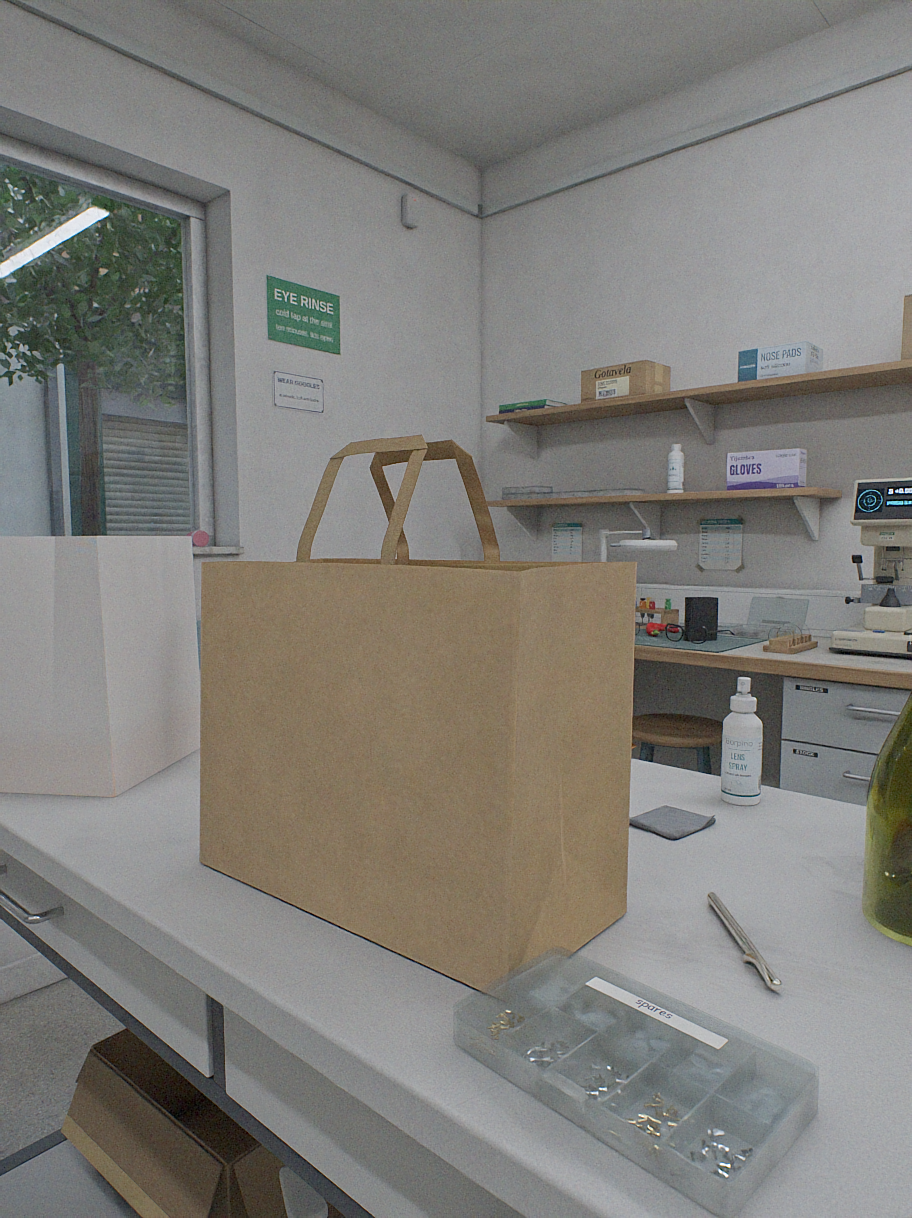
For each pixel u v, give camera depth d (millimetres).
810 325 2453
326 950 577
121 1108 1123
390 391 2955
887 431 2332
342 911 606
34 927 889
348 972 548
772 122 2484
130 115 2180
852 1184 368
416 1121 432
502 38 2407
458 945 532
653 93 2707
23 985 2096
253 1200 983
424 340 3070
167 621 1039
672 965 556
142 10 2186
